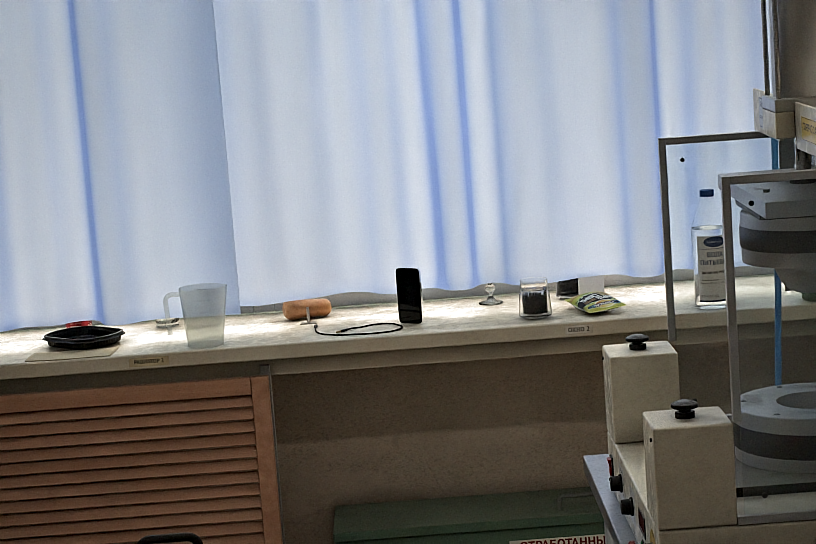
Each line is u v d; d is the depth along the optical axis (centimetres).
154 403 497.5
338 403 529.8
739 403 276.3
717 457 277.4
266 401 496.7
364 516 518.7
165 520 501.9
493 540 506.9
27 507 500.6
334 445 531.6
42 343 519.7
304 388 529.0
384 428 531.1
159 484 500.3
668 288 335.3
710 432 276.8
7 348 516.2
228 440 498.9
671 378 327.7
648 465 284.3
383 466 532.7
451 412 530.7
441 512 517.1
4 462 498.2
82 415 497.0
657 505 278.4
